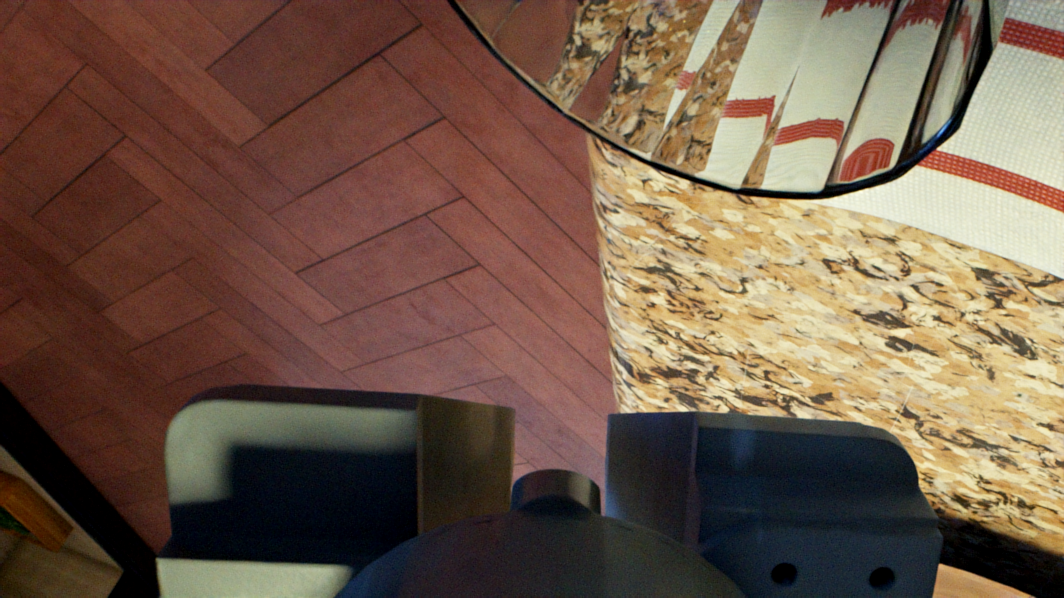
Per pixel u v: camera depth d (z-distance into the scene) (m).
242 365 2.917
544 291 2.175
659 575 0.128
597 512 0.138
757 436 0.159
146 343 3.009
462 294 2.281
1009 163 0.305
